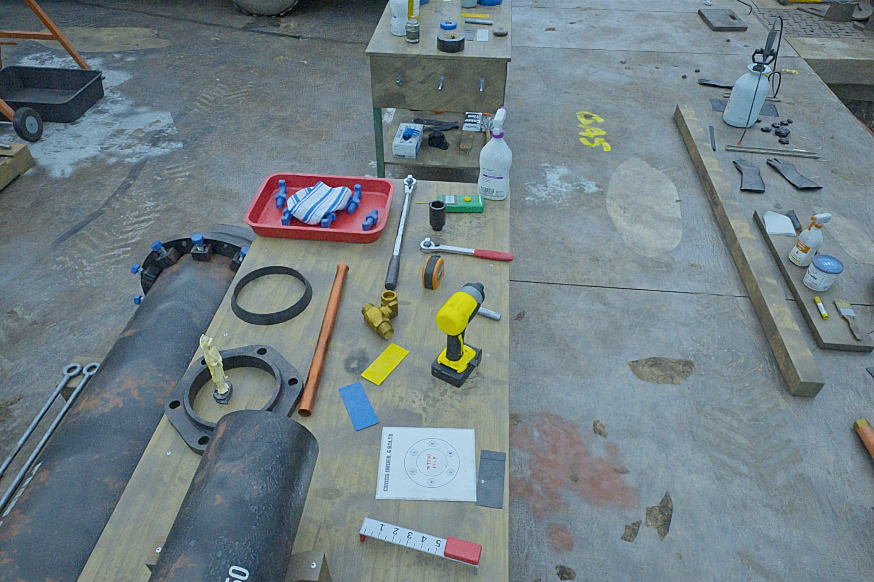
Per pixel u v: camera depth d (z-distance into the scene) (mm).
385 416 1245
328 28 5088
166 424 1228
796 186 3320
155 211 3136
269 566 809
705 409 2236
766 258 2884
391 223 1736
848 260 2876
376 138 2929
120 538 1055
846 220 3110
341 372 1330
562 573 1793
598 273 2797
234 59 4593
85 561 1275
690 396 2280
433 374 1319
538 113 3976
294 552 1038
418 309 1477
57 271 2783
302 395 1254
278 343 1392
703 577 1793
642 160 3540
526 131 3795
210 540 787
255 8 5197
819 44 4863
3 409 2216
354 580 1004
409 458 1171
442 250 1632
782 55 4698
